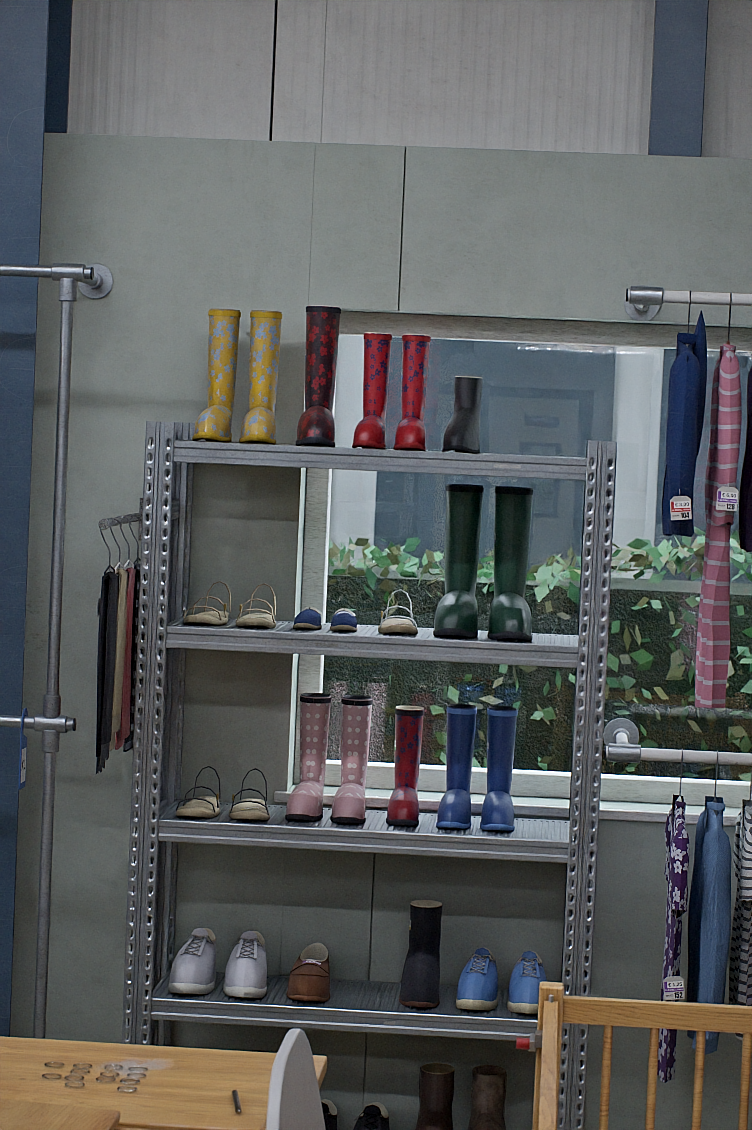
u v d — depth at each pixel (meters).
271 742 6.501
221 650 6.499
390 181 6.424
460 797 6.248
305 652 6.120
